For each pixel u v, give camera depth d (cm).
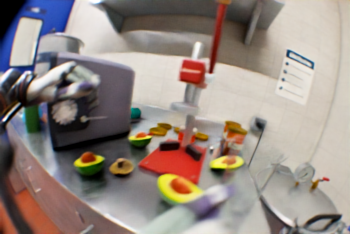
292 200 38.3
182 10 53.3
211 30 59.2
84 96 15.3
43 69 36.6
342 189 40.8
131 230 16.8
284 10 47.7
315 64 54.9
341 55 47.1
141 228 17.4
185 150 44.8
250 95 67.4
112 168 27.1
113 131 42.4
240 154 58.0
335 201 42.6
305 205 35.4
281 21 50.8
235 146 49.7
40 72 36.1
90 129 34.2
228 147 51.2
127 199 22.1
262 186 46.8
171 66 68.3
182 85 70.9
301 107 64.3
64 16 53.8
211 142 64.8
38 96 10.6
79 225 26.8
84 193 19.1
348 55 40.9
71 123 26.8
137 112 70.1
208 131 75.3
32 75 9.6
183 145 48.9
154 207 22.4
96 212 17.4
